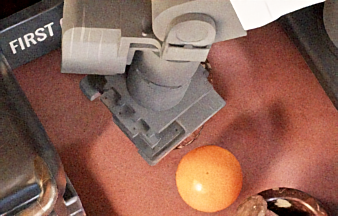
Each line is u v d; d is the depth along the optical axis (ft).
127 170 2.797
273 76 2.981
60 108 2.941
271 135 2.849
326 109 2.897
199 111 2.299
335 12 2.720
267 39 3.071
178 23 1.673
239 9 1.675
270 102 2.922
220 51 3.049
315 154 2.802
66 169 2.807
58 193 1.735
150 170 2.794
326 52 2.883
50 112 2.933
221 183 2.516
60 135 2.880
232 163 2.560
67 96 2.967
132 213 2.710
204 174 2.520
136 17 1.836
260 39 3.072
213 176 2.514
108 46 1.866
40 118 2.921
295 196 2.372
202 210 2.591
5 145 1.675
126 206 2.724
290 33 2.997
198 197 2.533
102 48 1.865
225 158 2.558
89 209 2.723
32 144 1.684
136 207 2.721
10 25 2.808
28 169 1.655
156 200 2.732
